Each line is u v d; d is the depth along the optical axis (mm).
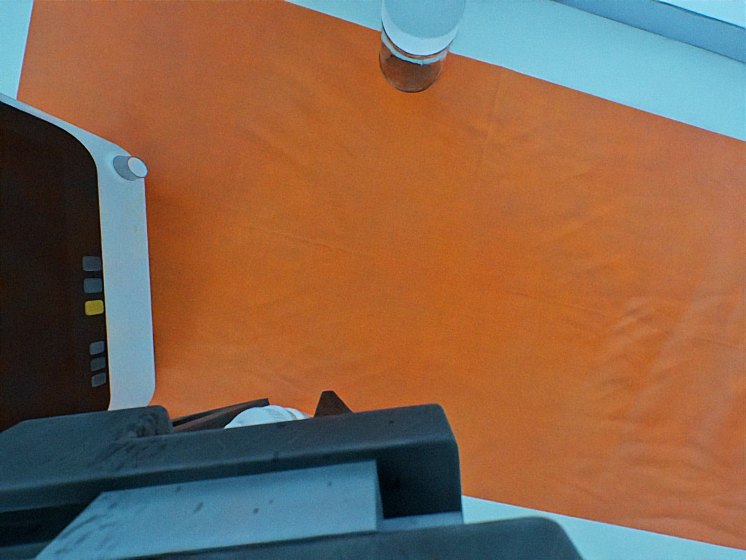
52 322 140
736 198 228
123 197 183
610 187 221
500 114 214
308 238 208
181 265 204
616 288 223
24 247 131
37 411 133
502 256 217
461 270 214
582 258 221
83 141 160
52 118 146
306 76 206
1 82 195
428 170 213
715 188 226
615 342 224
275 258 208
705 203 226
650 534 230
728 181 227
